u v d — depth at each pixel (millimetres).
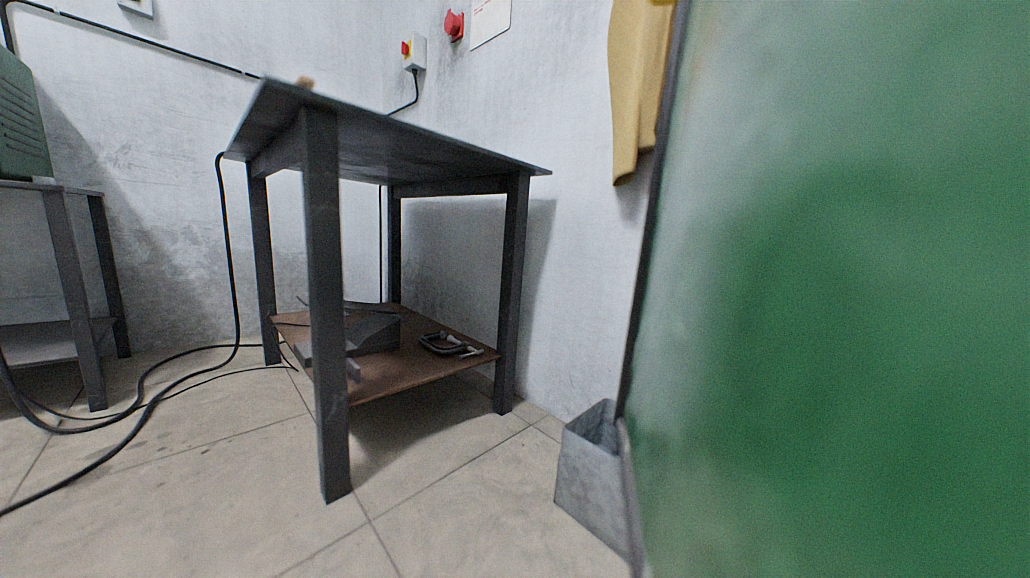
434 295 1529
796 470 120
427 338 1054
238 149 902
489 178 969
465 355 932
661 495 284
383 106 1736
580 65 862
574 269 936
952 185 79
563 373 1002
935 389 77
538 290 1046
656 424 333
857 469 95
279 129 655
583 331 933
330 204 549
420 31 1408
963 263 74
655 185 502
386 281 1922
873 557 87
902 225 90
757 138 186
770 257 156
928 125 86
